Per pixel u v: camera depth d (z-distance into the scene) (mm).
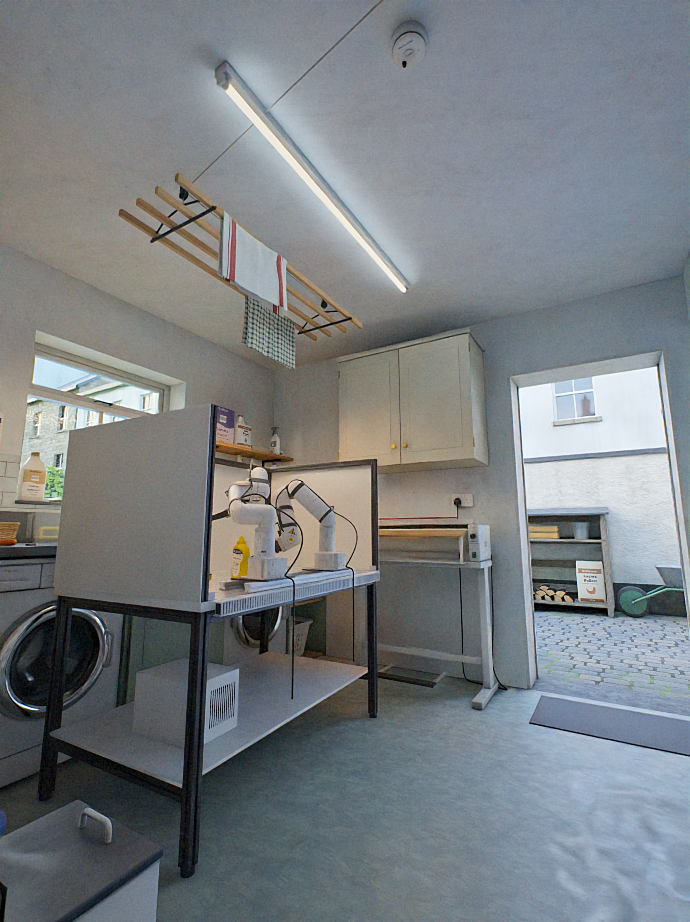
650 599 5181
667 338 2589
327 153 1761
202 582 1344
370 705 2301
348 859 1301
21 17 1295
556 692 2649
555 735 2090
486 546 2733
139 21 1305
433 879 1226
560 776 1740
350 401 3220
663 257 2432
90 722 1695
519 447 3106
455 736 2081
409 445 2930
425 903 1147
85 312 2657
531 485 6032
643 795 1615
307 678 2201
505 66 1432
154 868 746
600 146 1730
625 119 1617
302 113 1593
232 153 1761
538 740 2041
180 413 1494
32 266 2425
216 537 2473
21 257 2382
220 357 3579
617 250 2371
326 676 2231
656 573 5187
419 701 2511
